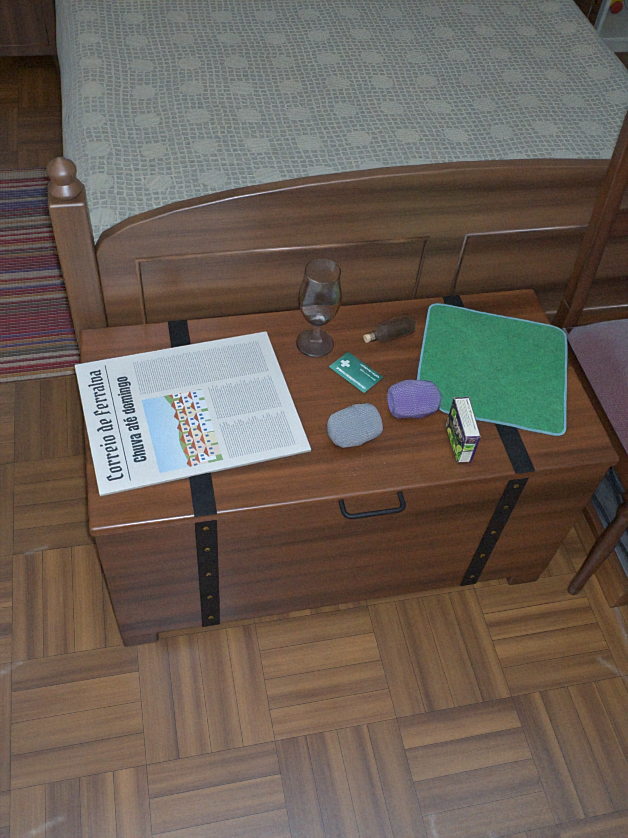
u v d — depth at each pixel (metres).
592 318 1.726
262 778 1.536
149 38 2.001
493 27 2.167
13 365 2.073
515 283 1.730
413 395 1.420
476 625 1.755
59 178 1.307
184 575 1.471
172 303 1.579
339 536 1.473
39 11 2.670
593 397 1.620
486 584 1.815
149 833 1.466
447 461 1.412
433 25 2.149
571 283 1.643
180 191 1.658
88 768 1.523
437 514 1.483
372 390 1.495
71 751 1.539
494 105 1.941
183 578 1.479
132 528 1.298
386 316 1.612
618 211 1.534
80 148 1.711
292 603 1.654
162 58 1.952
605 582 1.808
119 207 1.600
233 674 1.650
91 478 1.336
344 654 1.693
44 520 1.826
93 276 1.468
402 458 1.408
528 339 1.599
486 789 1.555
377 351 1.554
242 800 1.510
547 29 2.181
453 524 1.526
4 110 2.735
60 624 1.685
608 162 1.537
